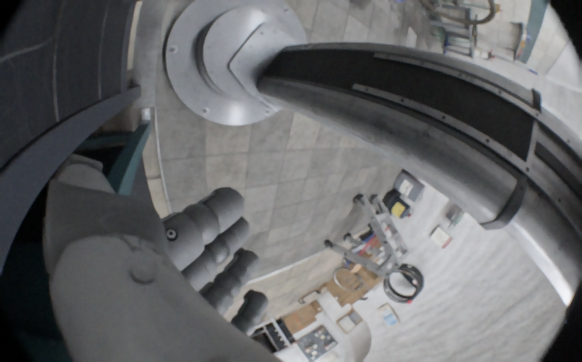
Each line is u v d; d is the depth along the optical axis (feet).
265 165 2.892
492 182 0.310
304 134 2.971
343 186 4.638
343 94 0.848
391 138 0.649
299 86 1.124
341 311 13.920
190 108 1.700
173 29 1.129
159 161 1.920
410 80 0.600
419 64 0.564
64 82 0.225
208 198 0.183
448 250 5.641
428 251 6.608
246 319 0.206
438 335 3.935
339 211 5.360
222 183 2.629
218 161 2.404
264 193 3.217
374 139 0.747
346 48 0.922
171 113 1.727
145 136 1.359
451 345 2.794
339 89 0.869
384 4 2.123
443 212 5.997
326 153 3.537
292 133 2.829
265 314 8.956
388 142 0.674
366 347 9.690
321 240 5.898
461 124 0.413
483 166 0.343
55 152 0.237
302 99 1.095
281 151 2.911
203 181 2.432
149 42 1.155
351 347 10.260
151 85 1.429
